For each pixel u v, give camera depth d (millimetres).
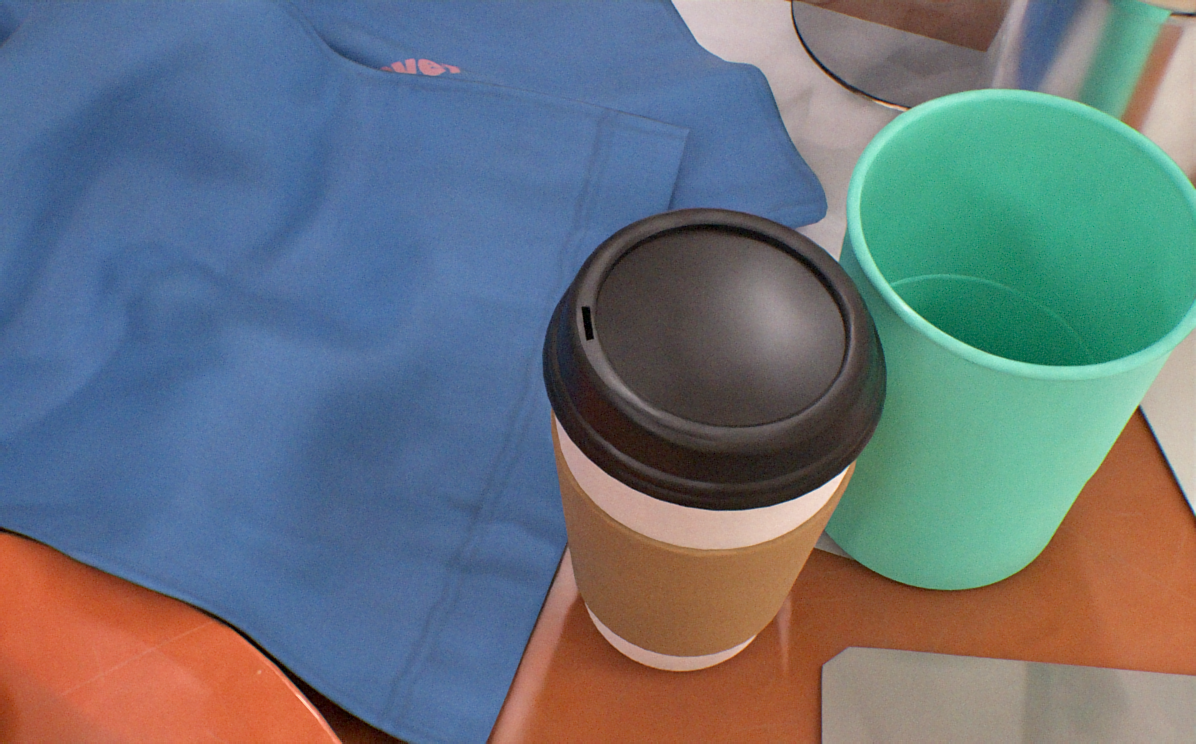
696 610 386
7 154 455
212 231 480
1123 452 467
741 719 421
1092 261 423
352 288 478
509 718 419
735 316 354
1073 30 436
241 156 477
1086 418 376
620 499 355
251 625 406
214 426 437
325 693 405
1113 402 375
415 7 542
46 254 467
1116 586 444
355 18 531
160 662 400
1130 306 415
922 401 380
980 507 404
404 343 460
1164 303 398
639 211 489
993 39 475
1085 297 430
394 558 439
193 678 398
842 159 519
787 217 491
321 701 419
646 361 346
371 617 428
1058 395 366
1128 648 435
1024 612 439
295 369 448
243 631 401
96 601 406
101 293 470
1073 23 435
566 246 483
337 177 498
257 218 480
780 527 359
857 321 353
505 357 466
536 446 458
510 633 428
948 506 406
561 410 352
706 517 348
